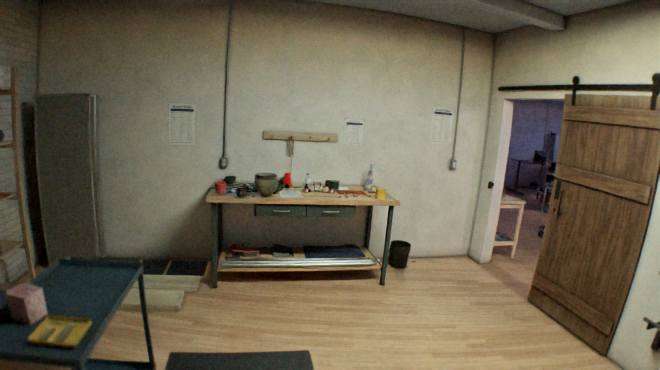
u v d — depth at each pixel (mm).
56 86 3179
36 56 3037
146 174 3572
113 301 1434
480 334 2747
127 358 2159
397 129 3970
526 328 2814
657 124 1962
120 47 3236
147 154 3530
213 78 3491
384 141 3973
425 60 3851
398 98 3892
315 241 4085
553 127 10121
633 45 2140
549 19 2773
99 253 3516
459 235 4436
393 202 3371
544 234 3158
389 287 3558
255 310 2973
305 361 1786
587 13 2543
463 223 4408
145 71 3343
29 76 2965
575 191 2789
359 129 3888
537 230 5824
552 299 2981
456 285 3653
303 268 3458
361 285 3572
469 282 3732
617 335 2247
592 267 2554
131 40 3243
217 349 2404
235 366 1697
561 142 2955
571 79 2826
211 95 3526
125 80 3322
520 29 3469
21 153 2957
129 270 1744
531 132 9995
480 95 4068
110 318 1292
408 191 4163
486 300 3331
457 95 4013
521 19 2844
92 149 3284
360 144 3928
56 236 3112
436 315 3047
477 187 4332
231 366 1693
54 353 1034
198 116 3548
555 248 3002
